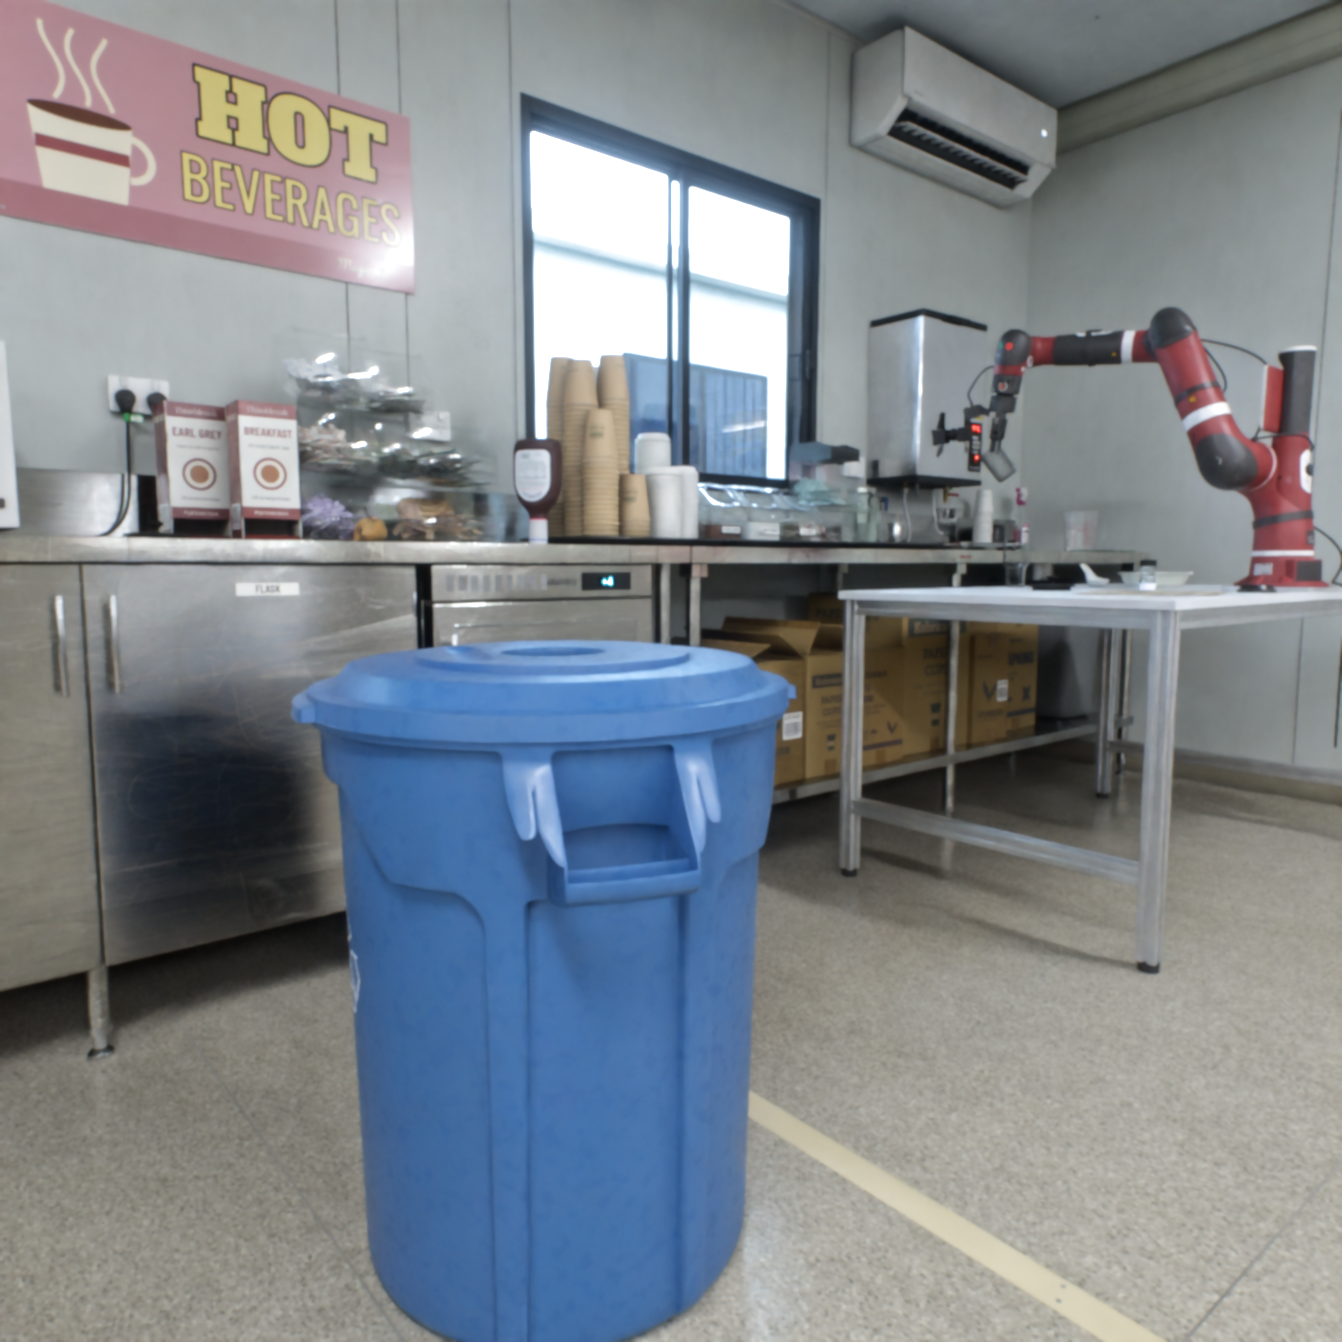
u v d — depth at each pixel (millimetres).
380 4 2383
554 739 936
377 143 2398
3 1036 1791
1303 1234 1268
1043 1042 1758
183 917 1719
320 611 1829
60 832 1590
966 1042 1757
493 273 2629
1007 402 2832
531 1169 1024
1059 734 3598
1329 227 3406
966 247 3959
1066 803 3501
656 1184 1066
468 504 2620
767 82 3203
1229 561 3711
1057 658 3850
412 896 1019
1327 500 3458
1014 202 4030
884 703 3002
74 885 1609
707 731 996
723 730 1017
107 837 1634
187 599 1682
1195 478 3785
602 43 2791
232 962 2110
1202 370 2497
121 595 1618
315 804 1852
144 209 2094
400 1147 1079
